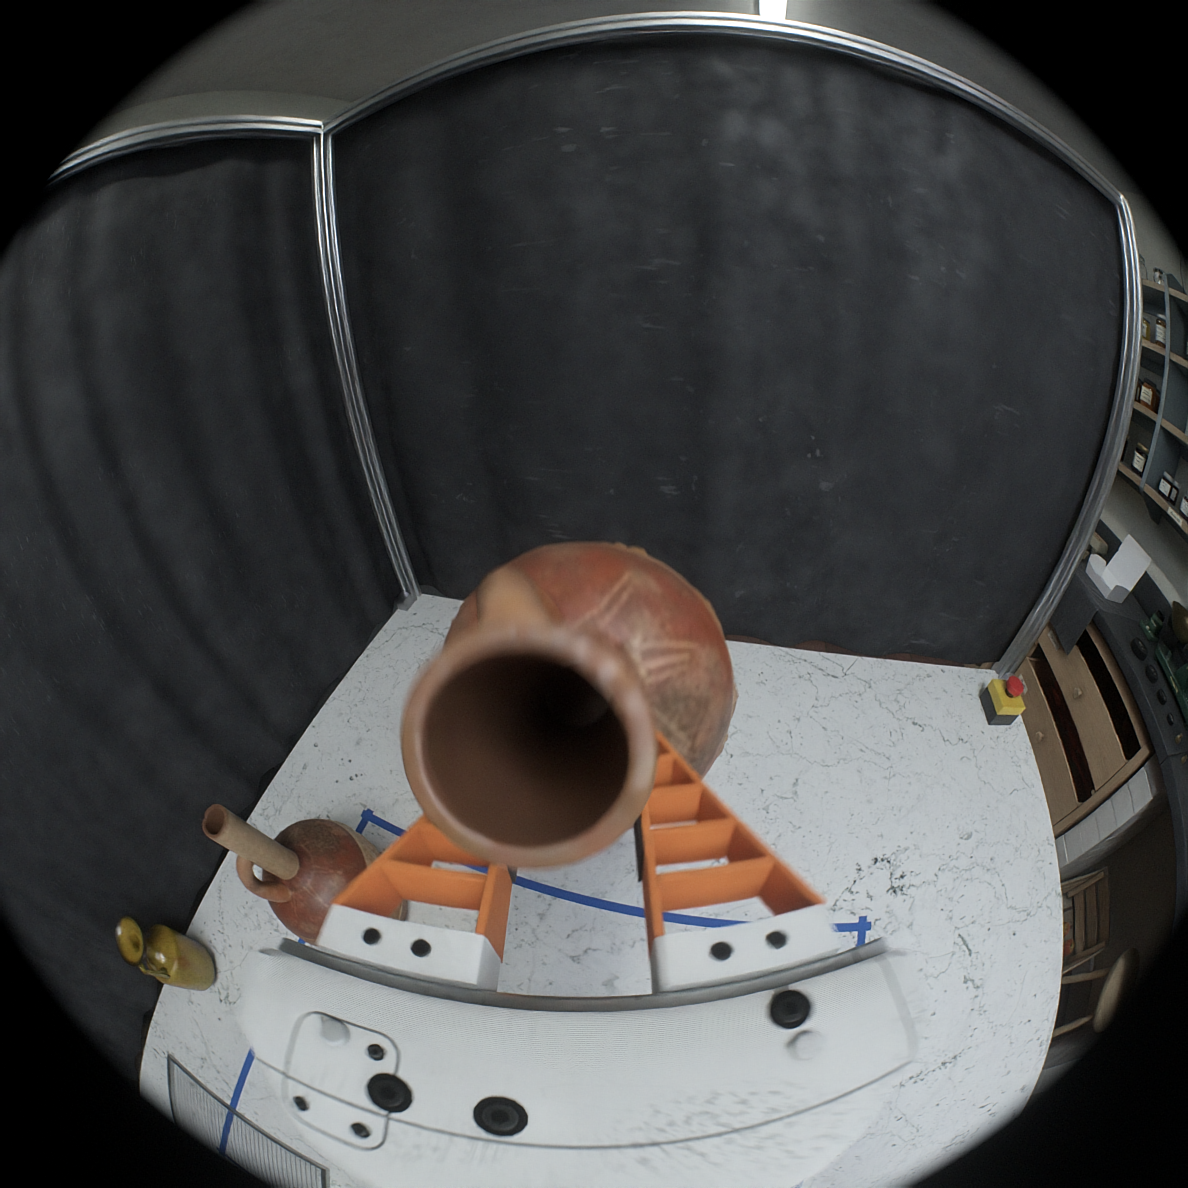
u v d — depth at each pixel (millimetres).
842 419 454
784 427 499
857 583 609
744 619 713
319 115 580
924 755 488
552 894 413
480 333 527
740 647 714
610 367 517
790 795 489
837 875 384
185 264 235
